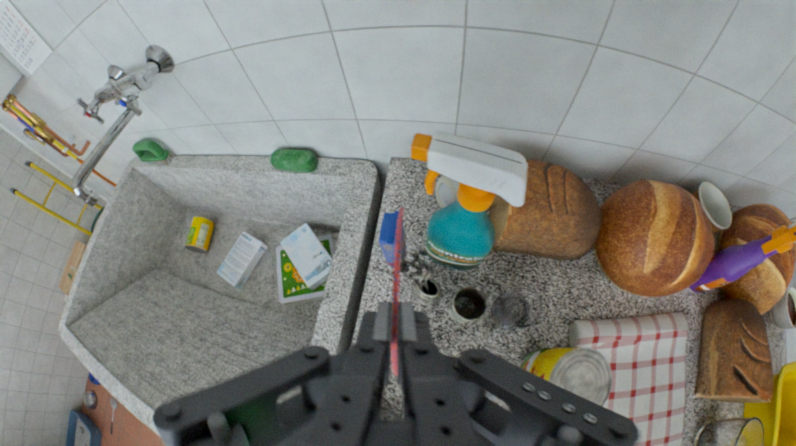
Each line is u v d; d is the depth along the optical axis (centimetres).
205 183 66.7
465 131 37.3
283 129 46.8
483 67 27.2
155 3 25.3
